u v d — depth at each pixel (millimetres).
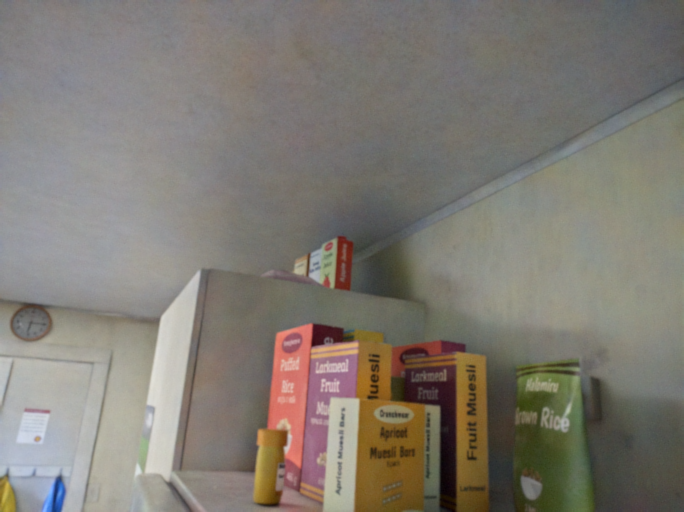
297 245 1781
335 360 776
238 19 737
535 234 1061
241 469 1088
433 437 749
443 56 786
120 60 845
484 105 904
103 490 3345
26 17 760
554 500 588
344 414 572
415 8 696
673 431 738
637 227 849
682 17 682
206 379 1101
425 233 1461
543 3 673
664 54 752
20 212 1625
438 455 747
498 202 1188
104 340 3559
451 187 1243
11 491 4340
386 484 580
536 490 617
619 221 882
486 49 765
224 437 1089
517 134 990
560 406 618
